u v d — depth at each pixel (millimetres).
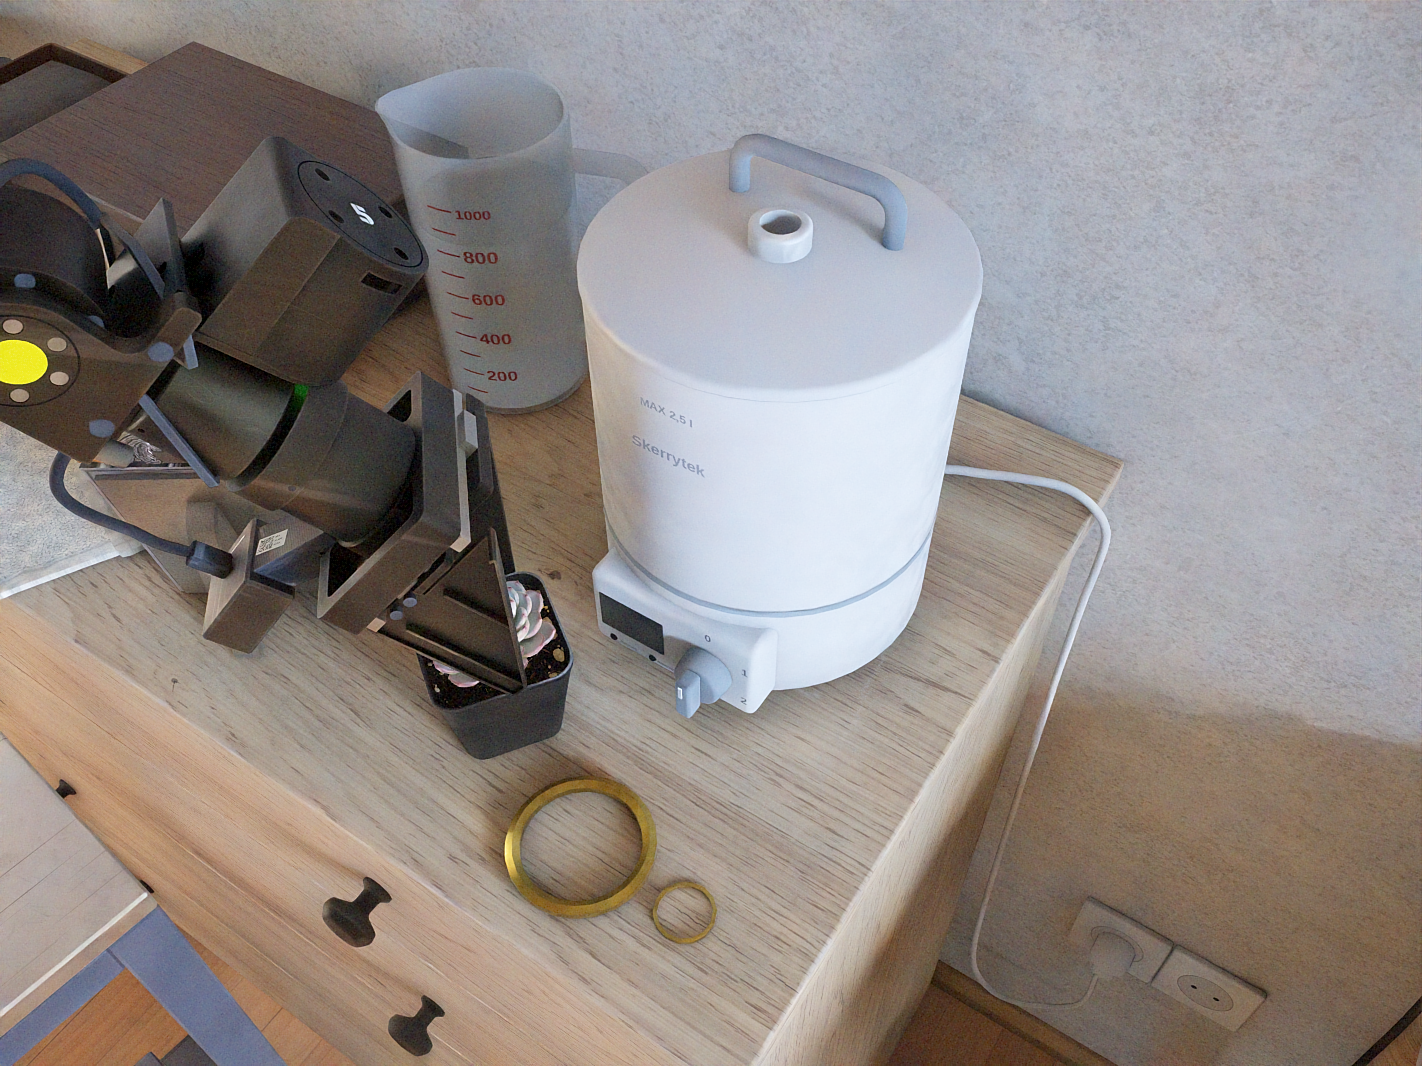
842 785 618
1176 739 938
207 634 539
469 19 866
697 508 547
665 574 598
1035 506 742
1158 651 887
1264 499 750
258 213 429
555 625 610
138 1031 1402
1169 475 779
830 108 744
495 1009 733
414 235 476
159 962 645
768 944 564
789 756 629
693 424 509
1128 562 848
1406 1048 888
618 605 630
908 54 691
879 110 726
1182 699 906
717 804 612
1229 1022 1137
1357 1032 1050
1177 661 883
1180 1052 1242
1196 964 1106
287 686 658
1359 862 912
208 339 431
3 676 964
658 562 595
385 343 843
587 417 794
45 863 620
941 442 565
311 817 625
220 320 429
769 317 508
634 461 555
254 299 428
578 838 600
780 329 504
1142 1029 1255
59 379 410
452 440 531
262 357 444
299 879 815
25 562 710
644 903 578
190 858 1026
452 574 519
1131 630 889
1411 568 723
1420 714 789
